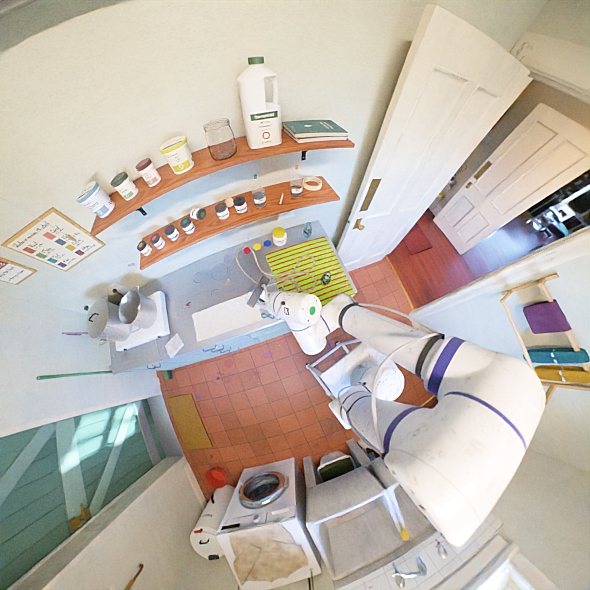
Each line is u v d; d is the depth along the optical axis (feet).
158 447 4.247
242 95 0.976
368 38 0.852
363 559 1.571
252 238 3.915
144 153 1.320
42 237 1.233
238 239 3.753
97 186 1.073
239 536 1.826
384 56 1.008
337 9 0.642
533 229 9.193
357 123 1.879
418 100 1.198
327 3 0.602
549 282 1.505
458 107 1.272
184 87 0.938
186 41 0.641
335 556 1.762
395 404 1.057
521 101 2.284
